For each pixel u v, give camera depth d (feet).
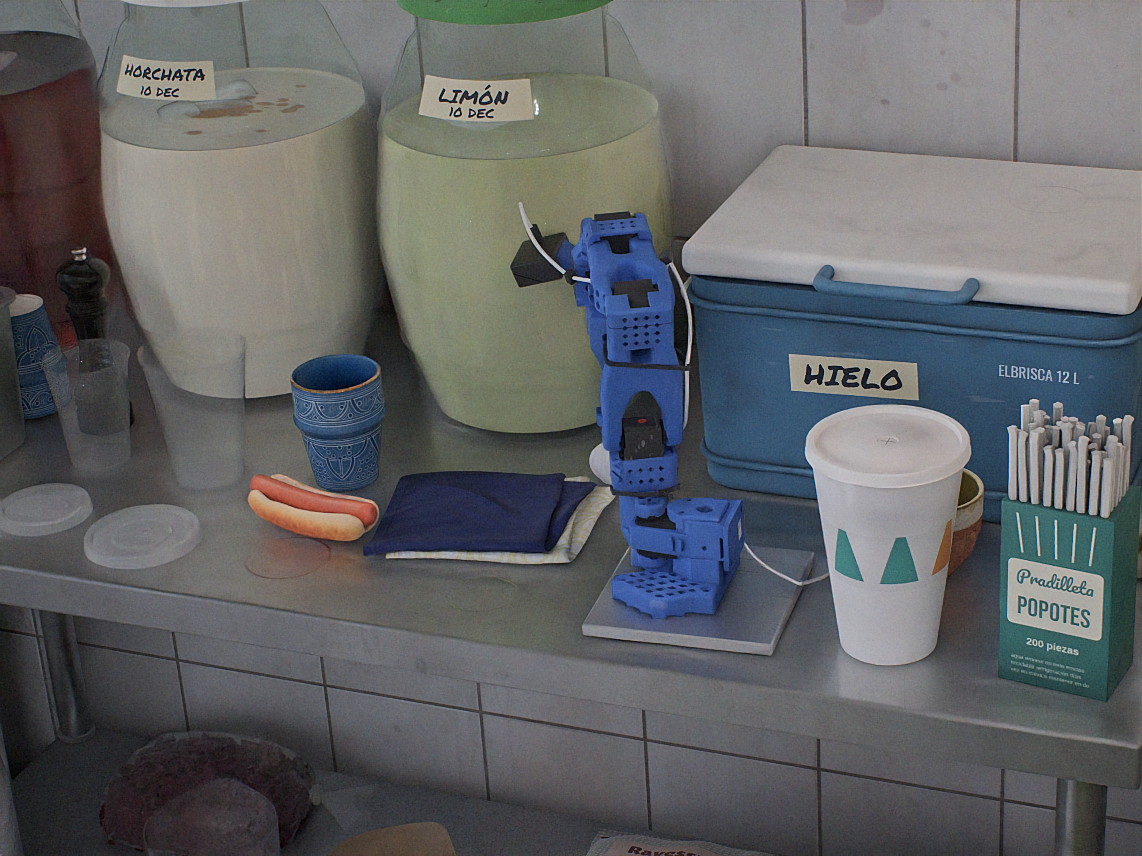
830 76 7.257
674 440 6.171
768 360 6.558
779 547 6.489
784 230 6.553
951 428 5.817
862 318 6.375
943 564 5.812
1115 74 6.917
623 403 6.072
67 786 9.101
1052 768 5.634
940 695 5.767
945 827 8.287
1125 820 8.001
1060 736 5.590
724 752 8.518
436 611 6.286
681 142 7.543
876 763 8.281
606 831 8.500
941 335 6.323
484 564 6.503
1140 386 6.370
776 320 6.492
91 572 6.598
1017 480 5.591
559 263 6.567
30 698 9.744
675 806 8.701
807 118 7.350
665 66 7.452
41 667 9.647
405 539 6.552
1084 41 6.910
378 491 6.941
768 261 6.423
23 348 7.445
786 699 5.841
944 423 5.842
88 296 7.221
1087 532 5.526
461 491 6.833
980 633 6.016
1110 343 6.146
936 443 5.753
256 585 6.474
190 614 6.470
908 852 8.393
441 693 8.895
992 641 5.978
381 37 7.793
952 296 6.131
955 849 8.311
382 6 7.742
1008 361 6.283
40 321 7.468
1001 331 6.242
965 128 7.164
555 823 8.690
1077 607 5.623
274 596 6.412
